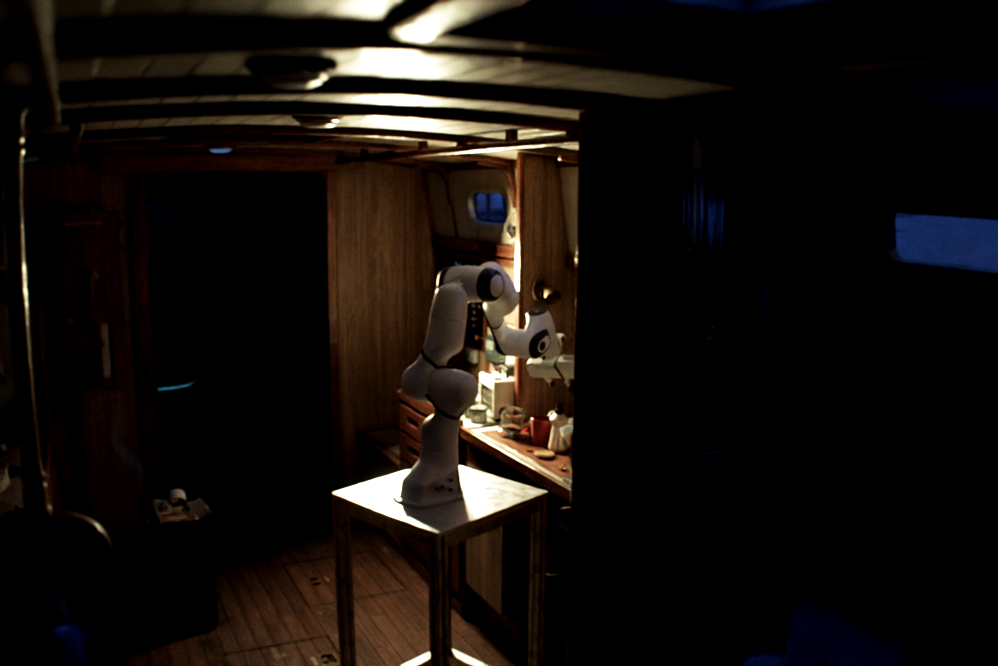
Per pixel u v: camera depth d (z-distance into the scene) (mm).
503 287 2678
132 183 4010
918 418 2167
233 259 6471
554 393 3635
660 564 2154
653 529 2181
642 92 1667
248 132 2620
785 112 1771
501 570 3242
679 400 2188
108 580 1711
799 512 2429
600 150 2095
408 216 4710
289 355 5363
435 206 4699
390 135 2826
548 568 3299
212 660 3203
